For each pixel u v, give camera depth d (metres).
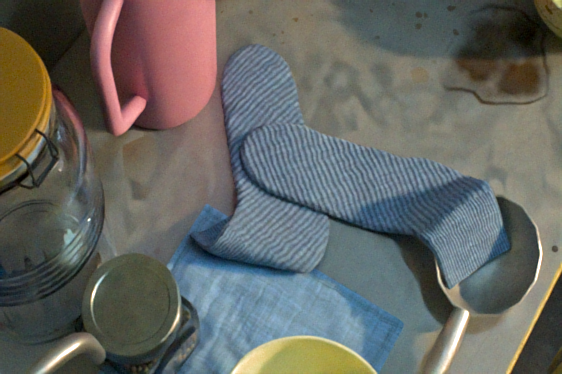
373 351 0.747
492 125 0.833
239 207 0.780
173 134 0.826
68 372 0.738
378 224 0.787
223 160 0.816
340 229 0.791
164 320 0.676
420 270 0.777
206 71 0.797
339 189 0.800
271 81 0.842
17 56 0.584
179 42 0.735
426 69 0.856
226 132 0.824
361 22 0.877
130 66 0.748
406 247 0.785
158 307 0.680
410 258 0.781
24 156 0.565
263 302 0.763
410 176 0.807
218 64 0.856
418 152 0.821
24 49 0.587
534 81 0.852
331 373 0.703
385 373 0.741
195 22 0.732
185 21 0.719
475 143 0.826
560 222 0.795
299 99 0.842
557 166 0.817
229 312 0.759
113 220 0.792
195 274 0.772
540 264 0.780
